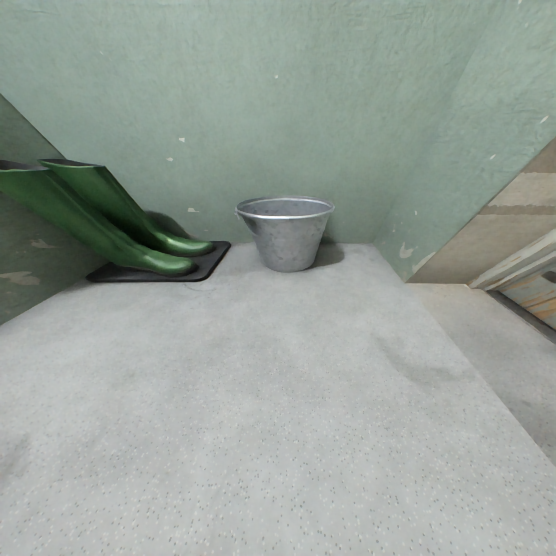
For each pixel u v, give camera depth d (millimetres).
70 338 360
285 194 567
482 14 291
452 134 364
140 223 535
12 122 397
